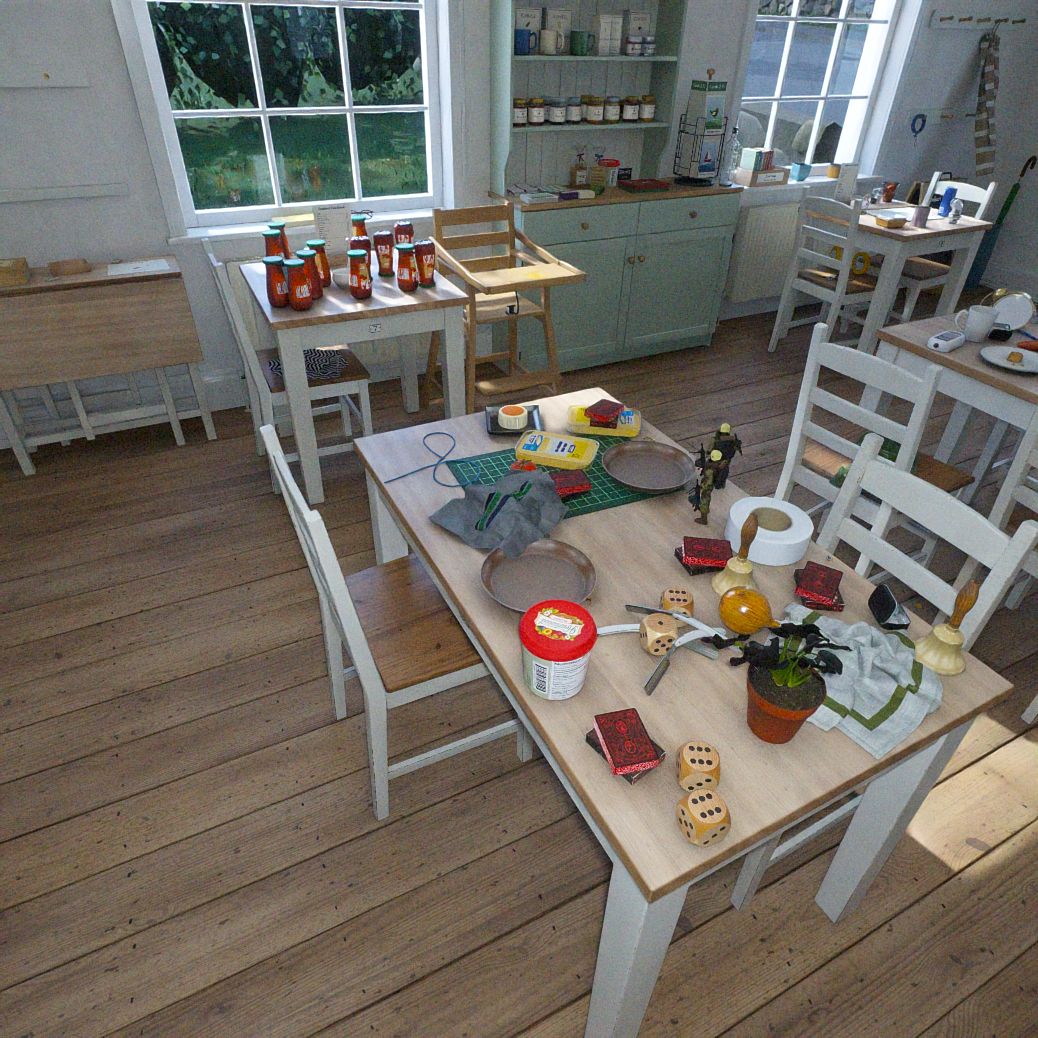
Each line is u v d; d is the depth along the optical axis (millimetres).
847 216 3457
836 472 2152
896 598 2388
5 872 1564
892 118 4326
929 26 4097
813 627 898
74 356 2693
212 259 2426
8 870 1568
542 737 1019
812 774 953
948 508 1311
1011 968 1454
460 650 1524
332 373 2648
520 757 1823
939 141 4639
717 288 3963
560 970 1430
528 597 1221
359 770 1805
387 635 1556
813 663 923
